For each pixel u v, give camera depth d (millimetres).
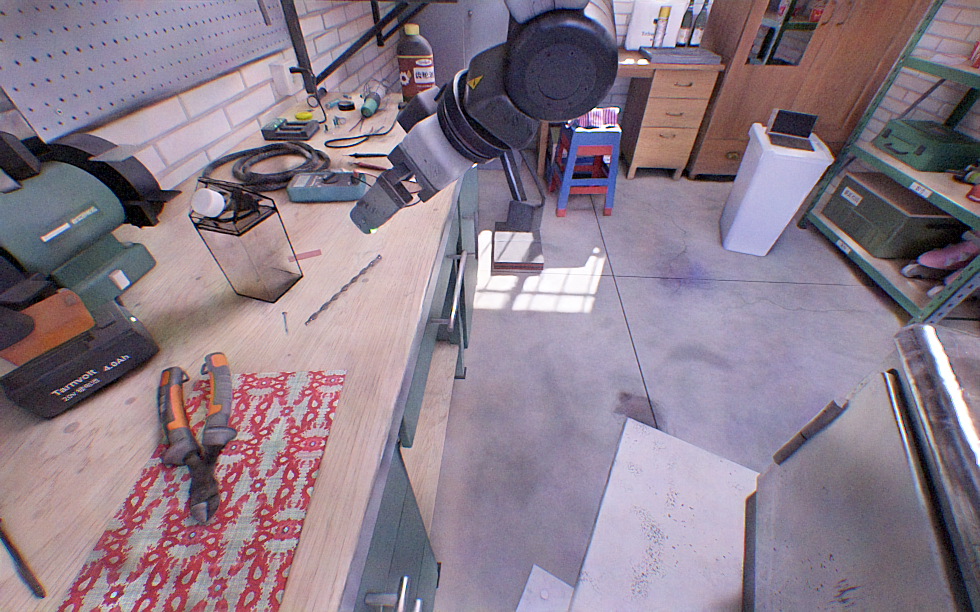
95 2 659
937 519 131
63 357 407
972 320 1637
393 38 2332
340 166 924
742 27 2203
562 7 209
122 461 389
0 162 326
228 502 360
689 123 2546
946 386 147
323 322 538
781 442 1322
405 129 333
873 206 1949
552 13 212
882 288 1947
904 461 148
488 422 1363
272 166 919
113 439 406
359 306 563
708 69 2319
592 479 1220
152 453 396
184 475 378
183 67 840
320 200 788
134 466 385
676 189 2738
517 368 1542
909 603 126
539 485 1205
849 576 155
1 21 541
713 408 1418
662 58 2313
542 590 988
